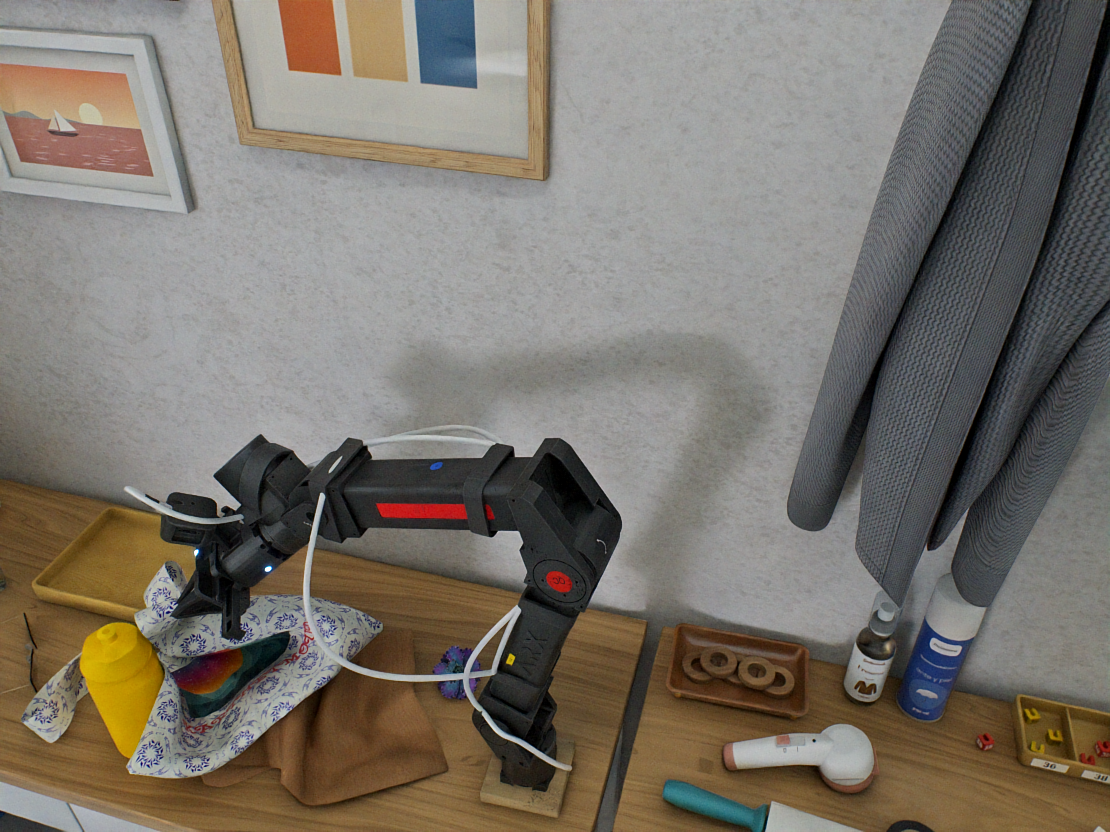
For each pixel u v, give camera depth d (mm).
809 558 1095
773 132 824
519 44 832
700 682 1126
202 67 949
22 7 969
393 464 844
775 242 882
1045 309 712
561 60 840
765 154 837
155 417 1285
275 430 1231
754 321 936
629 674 1147
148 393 1261
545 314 1003
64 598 1221
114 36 942
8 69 1006
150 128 998
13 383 1331
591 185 902
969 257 706
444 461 822
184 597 958
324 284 1066
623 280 952
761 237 883
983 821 990
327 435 1208
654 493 1106
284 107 937
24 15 974
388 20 854
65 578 1270
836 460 884
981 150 673
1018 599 1042
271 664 1094
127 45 938
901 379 789
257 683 1058
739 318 939
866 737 1001
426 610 1232
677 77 820
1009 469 847
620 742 1339
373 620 1109
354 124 926
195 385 1225
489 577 1278
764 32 778
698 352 976
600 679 1141
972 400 730
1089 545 976
